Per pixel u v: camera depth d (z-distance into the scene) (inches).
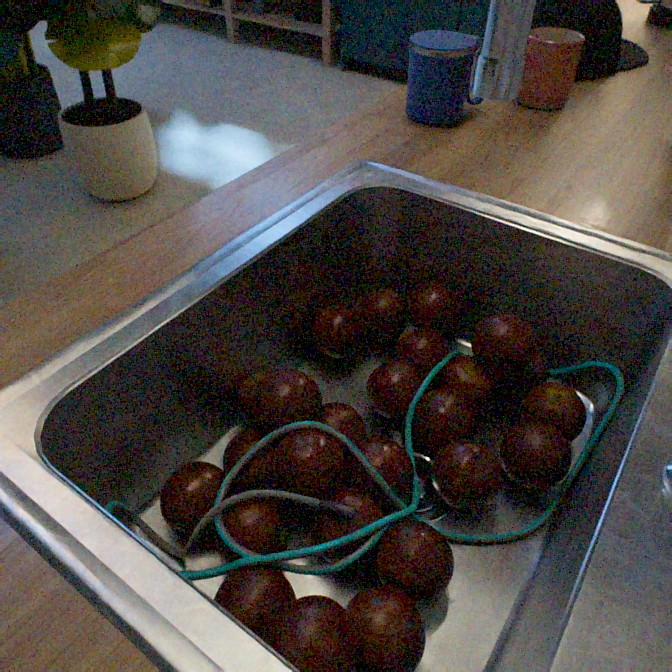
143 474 19.98
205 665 10.72
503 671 14.93
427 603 17.31
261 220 23.01
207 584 18.60
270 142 112.94
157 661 10.80
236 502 17.88
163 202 94.66
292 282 23.52
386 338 26.54
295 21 152.58
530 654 12.72
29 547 12.56
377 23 132.12
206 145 111.54
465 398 21.77
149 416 19.18
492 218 23.39
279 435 19.42
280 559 16.83
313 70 146.20
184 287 19.49
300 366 26.11
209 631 11.21
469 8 118.30
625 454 14.65
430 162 27.15
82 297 19.16
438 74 28.53
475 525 20.28
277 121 120.93
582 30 34.72
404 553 16.97
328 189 24.83
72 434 16.55
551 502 21.01
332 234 24.80
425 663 16.92
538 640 12.68
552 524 20.30
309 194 24.35
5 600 11.70
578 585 12.06
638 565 12.32
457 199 24.30
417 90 29.57
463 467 19.42
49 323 18.15
